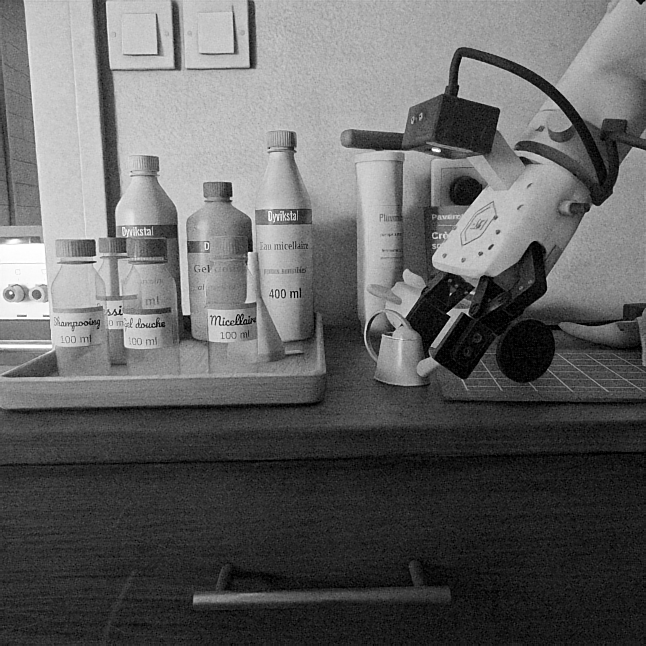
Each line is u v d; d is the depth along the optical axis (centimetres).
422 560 43.2
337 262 84.1
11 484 42.1
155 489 42.3
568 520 42.9
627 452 42.4
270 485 42.3
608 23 41.5
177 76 80.5
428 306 53.1
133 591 43.3
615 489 42.6
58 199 81.4
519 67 43.9
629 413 42.4
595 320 82.8
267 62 80.4
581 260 84.4
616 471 42.4
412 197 83.0
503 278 46.4
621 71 44.8
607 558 43.3
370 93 81.0
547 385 48.5
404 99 81.2
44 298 141.7
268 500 42.5
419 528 42.9
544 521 42.9
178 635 43.8
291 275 66.8
